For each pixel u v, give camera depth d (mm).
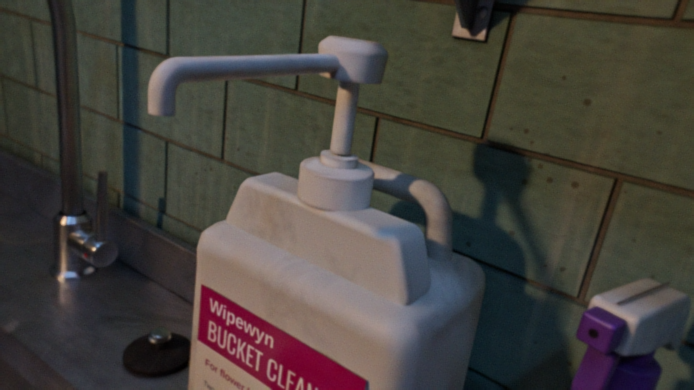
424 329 292
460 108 421
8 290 638
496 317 438
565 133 379
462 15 381
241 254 341
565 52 369
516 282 422
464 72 414
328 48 292
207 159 616
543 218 400
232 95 571
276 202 335
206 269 361
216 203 622
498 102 402
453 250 453
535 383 430
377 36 453
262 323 333
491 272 433
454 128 428
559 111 379
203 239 359
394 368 285
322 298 305
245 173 583
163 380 527
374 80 300
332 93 492
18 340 558
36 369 546
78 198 658
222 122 588
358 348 293
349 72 292
